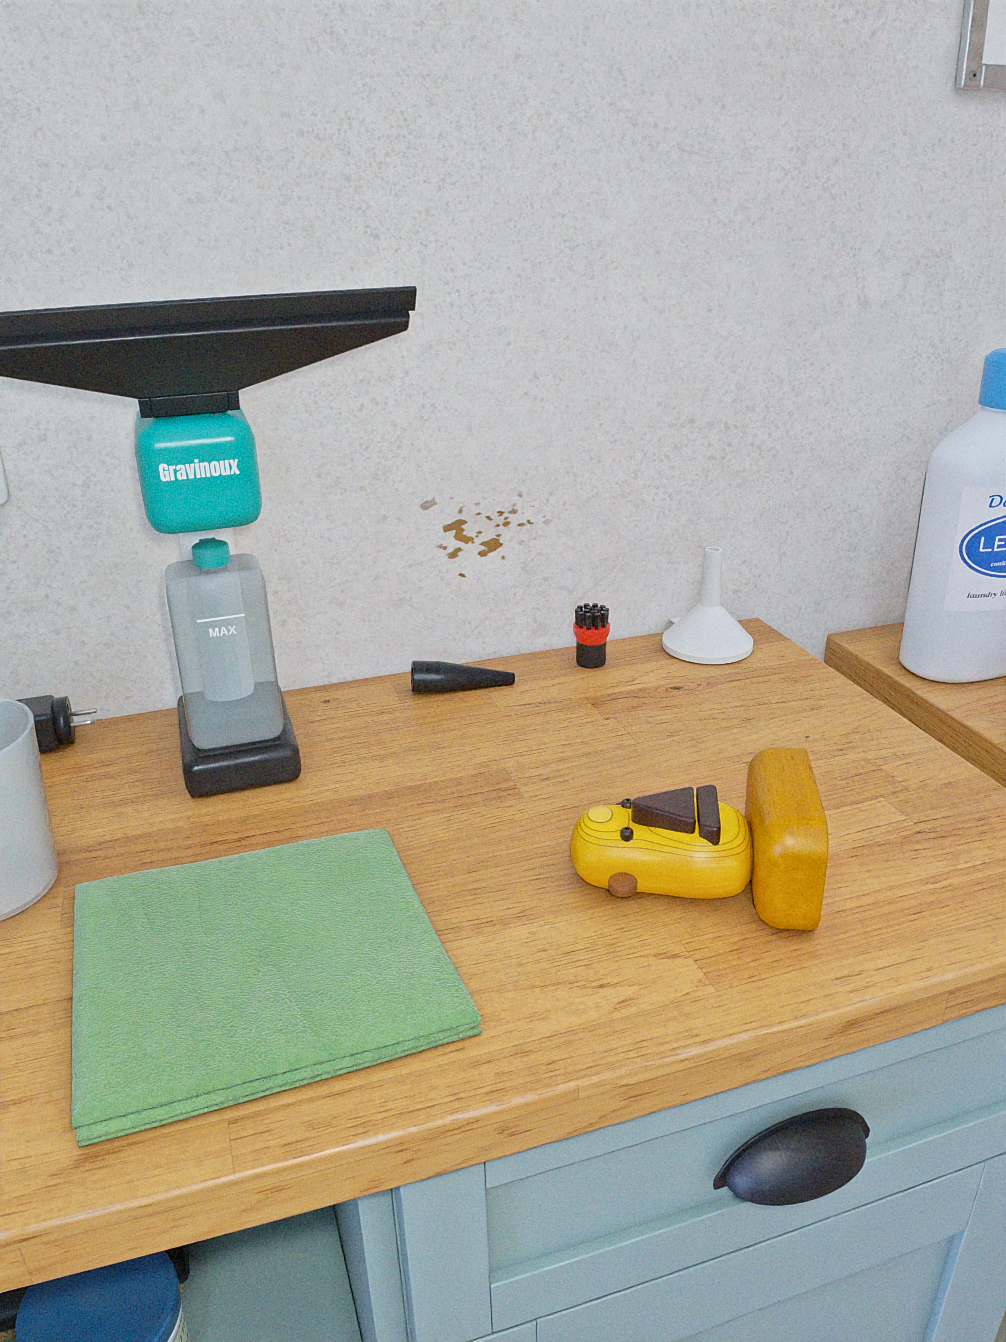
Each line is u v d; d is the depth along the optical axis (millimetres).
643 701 826
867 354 921
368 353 784
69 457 746
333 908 582
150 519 626
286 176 717
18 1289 762
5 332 556
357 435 807
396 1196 520
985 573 861
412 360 797
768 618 1004
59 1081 479
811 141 825
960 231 900
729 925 574
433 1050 495
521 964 549
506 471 858
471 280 786
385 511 839
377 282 765
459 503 856
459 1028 496
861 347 916
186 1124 456
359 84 707
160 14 653
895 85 827
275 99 695
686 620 904
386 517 841
